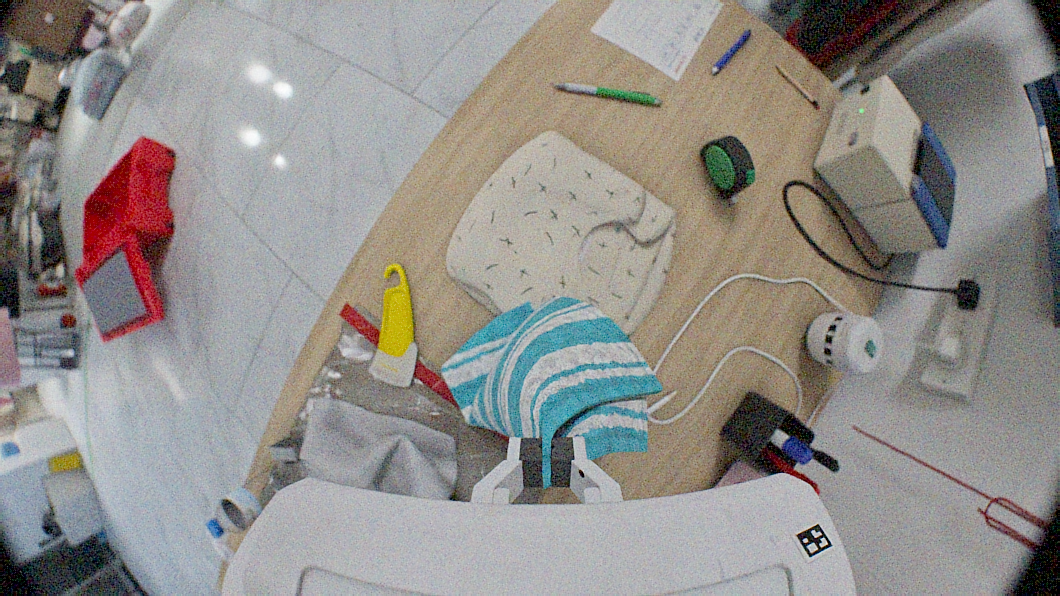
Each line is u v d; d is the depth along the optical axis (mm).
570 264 412
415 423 425
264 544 73
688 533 85
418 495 350
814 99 402
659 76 415
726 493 97
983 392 146
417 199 432
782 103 406
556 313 311
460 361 407
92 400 1365
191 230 1248
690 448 421
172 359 1270
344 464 355
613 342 271
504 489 120
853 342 300
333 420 413
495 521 98
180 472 1293
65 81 855
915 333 309
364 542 86
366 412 431
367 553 82
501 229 412
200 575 1334
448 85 1179
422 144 1187
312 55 1204
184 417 1275
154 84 1269
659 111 416
